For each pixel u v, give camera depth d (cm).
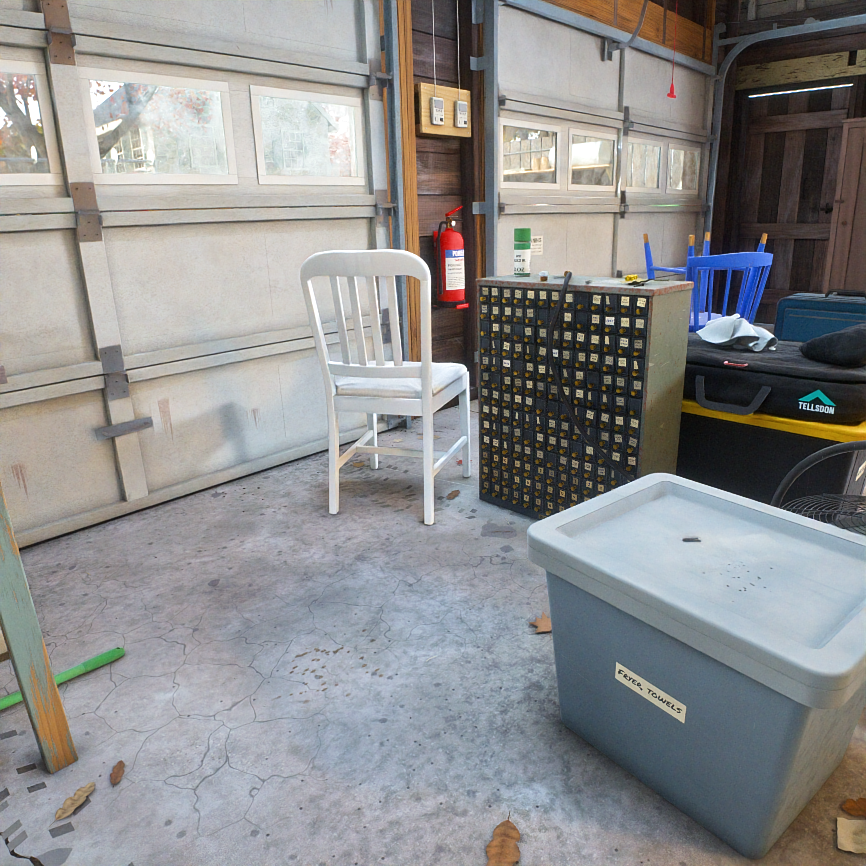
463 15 312.5
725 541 116.8
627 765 117.3
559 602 119.3
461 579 185.5
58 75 188.7
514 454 218.4
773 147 544.6
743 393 189.6
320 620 168.1
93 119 200.9
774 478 192.6
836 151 512.1
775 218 558.1
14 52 182.1
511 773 118.9
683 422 208.1
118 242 214.8
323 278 277.4
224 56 223.5
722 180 560.5
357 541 209.7
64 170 197.5
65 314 207.5
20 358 200.6
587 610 113.6
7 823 109.5
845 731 108.0
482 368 219.1
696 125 495.7
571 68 370.1
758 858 99.1
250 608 174.3
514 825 107.4
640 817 108.6
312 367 282.6
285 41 242.4
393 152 285.3
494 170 327.3
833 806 108.1
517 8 328.6
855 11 467.7
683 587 102.8
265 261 256.1
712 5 483.4
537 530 118.9
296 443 284.7
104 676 148.1
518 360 209.3
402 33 282.0
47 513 215.6
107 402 220.2
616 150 420.0
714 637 90.0
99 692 142.8
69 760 122.2
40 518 214.3
